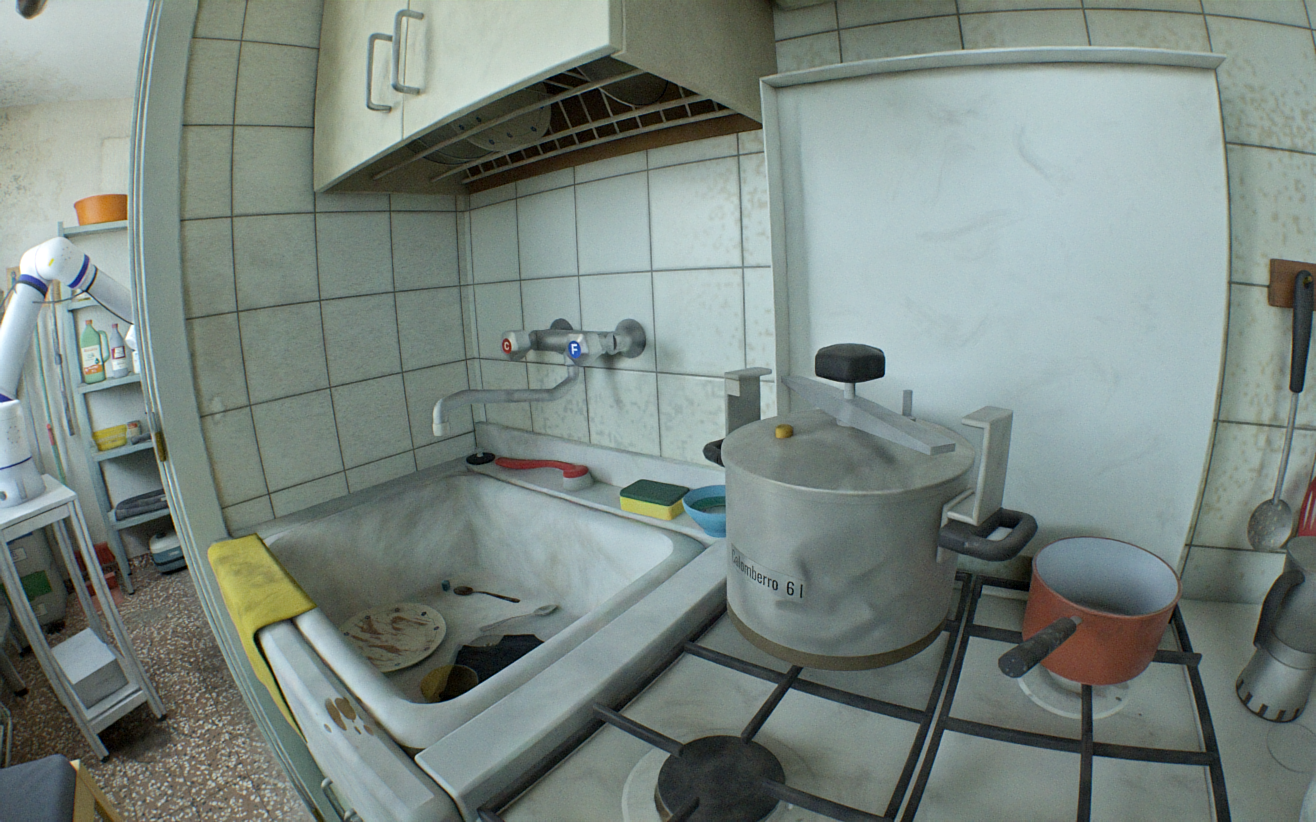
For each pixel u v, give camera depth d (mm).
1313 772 162
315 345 797
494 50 452
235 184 640
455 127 669
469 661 676
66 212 1445
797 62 613
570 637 496
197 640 1480
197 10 505
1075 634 334
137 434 1820
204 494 628
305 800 752
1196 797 213
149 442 1784
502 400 726
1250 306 376
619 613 546
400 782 299
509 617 810
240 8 565
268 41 625
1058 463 498
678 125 717
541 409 992
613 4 376
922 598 394
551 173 875
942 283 533
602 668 450
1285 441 341
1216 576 426
